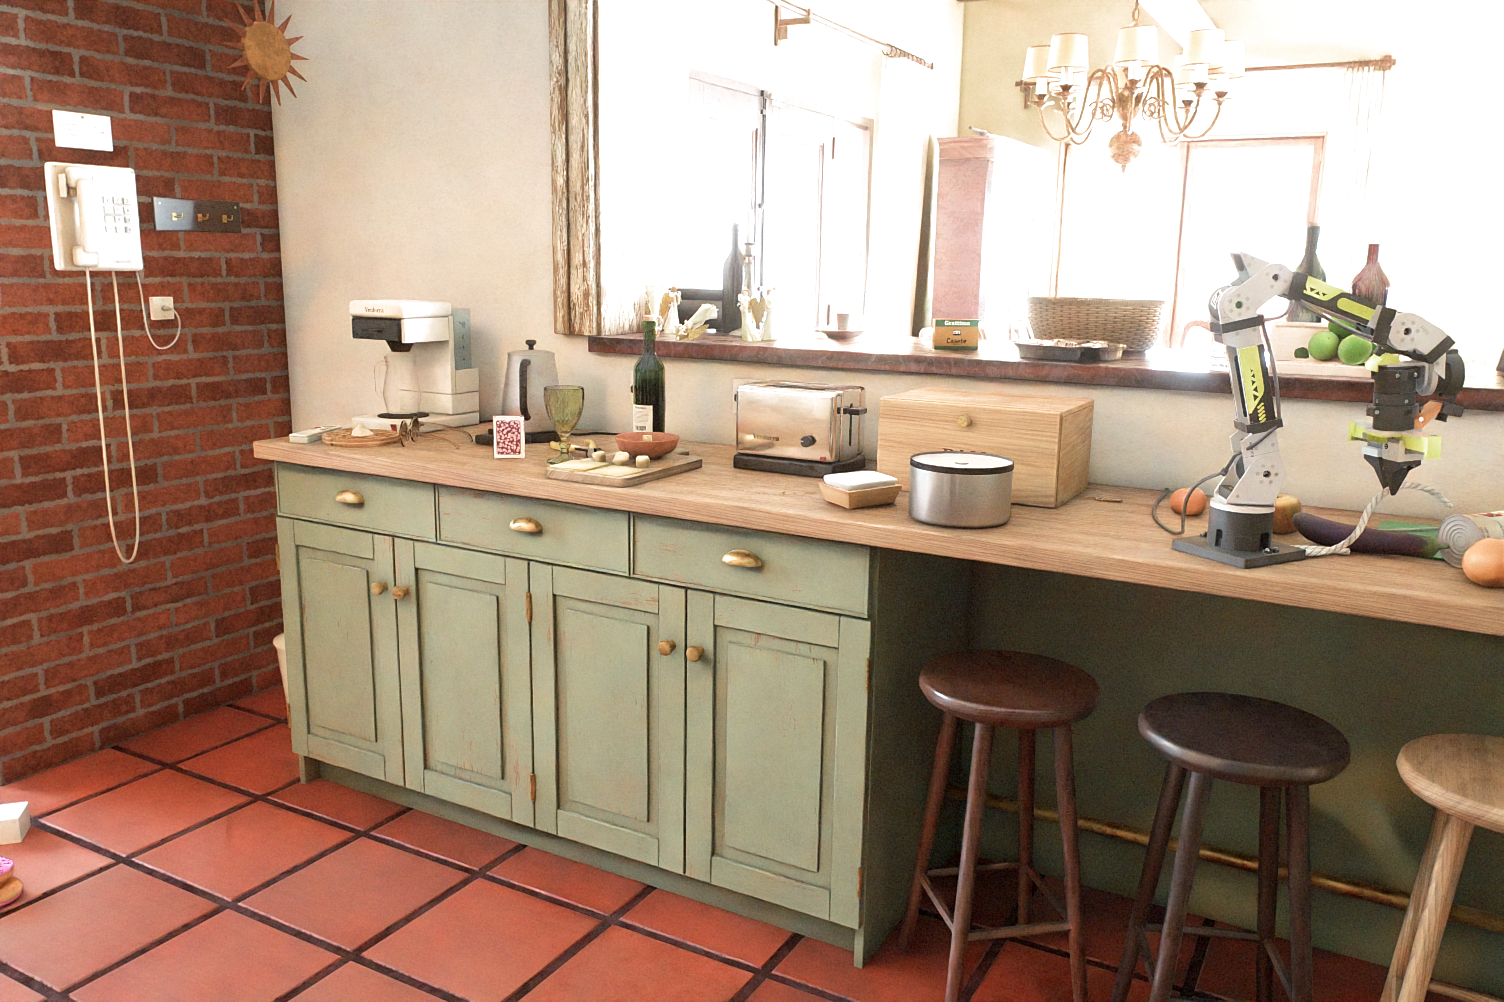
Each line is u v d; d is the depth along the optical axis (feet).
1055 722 6.317
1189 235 25.589
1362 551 6.034
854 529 6.595
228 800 9.468
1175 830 8.010
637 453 7.998
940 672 6.847
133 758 10.218
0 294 9.180
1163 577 5.802
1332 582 5.480
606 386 9.771
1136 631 7.906
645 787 7.893
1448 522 5.839
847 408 7.931
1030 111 26.488
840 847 7.199
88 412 9.909
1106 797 8.211
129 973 7.180
